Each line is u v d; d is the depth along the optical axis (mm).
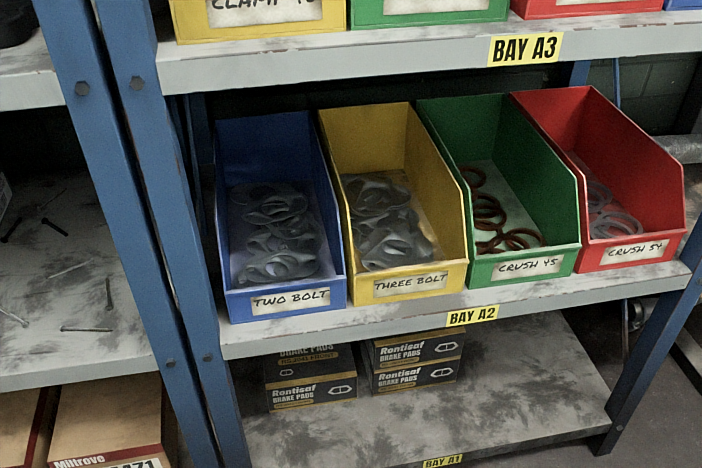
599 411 1052
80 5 425
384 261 782
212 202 917
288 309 719
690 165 1143
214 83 485
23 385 676
